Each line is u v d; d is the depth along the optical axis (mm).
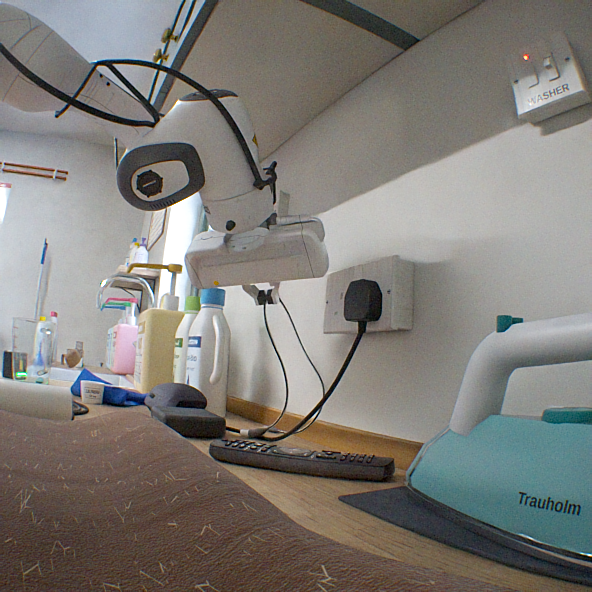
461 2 428
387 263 504
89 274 2717
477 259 426
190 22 552
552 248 344
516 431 238
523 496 203
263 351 853
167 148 454
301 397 703
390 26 508
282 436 560
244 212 520
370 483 382
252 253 570
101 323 2734
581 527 157
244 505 168
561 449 195
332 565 107
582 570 144
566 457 189
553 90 314
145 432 306
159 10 1498
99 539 140
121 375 1739
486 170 422
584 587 132
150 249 2396
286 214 837
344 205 666
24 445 255
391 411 512
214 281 620
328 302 605
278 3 478
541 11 336
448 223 469
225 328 812
